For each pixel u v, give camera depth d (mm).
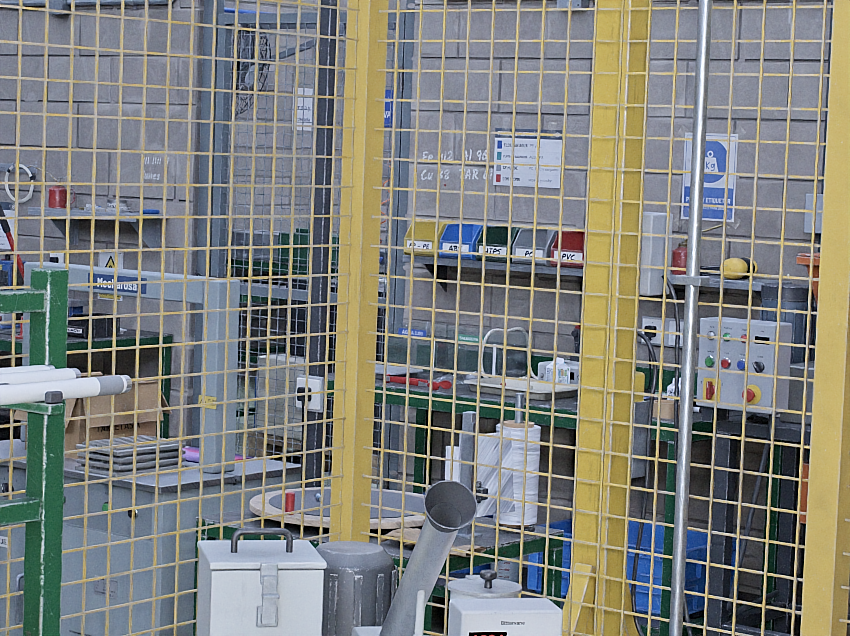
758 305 7259
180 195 8913
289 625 3006
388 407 8325
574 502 3423
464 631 3009
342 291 3674
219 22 8790
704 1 3182
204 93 8845
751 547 7315
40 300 3019
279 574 2997
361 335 3664
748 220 7272
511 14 7841
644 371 7534
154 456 5907
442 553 2823
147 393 6261
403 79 8196
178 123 8907
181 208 8916
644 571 6916
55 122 9362
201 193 8879
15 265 3068
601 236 4093
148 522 5749
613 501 4123
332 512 3710
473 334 8007
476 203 7974
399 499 5712
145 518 5755
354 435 3672
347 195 3658
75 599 5938
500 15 7872
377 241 3678
